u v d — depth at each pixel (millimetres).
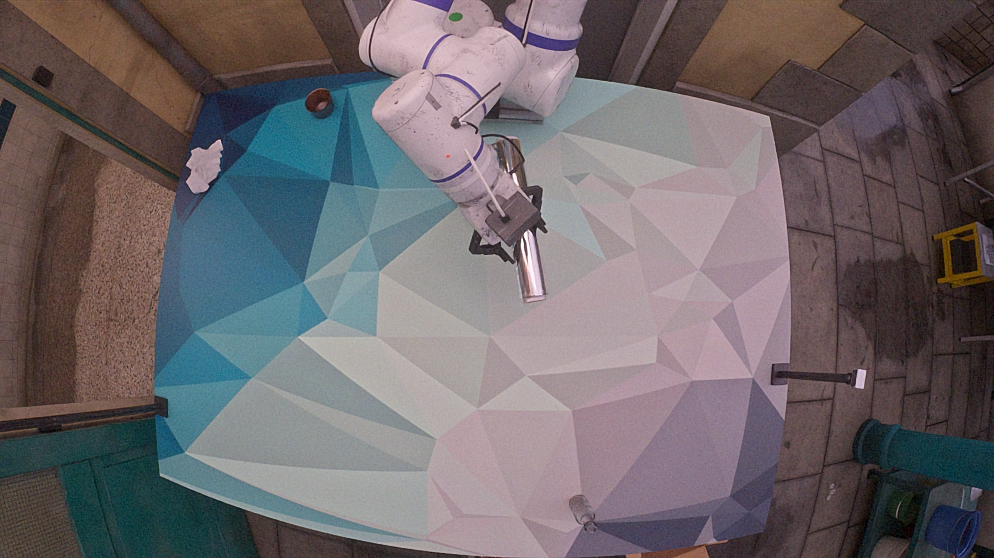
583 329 1000
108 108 855
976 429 1638
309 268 1016
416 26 552
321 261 1019
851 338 1758
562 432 965
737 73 1209
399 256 1021
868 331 1763
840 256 1823
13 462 464
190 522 1189
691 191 1052
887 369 1730
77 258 1793
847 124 1952
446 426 966
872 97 2004
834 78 1034
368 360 986
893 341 1754
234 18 1034
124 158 1127
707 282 1018
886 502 1456
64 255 1796
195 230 1030
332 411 967
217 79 1353
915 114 2013
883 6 617
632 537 923
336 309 1002
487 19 756
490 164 606
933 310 1782
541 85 770
